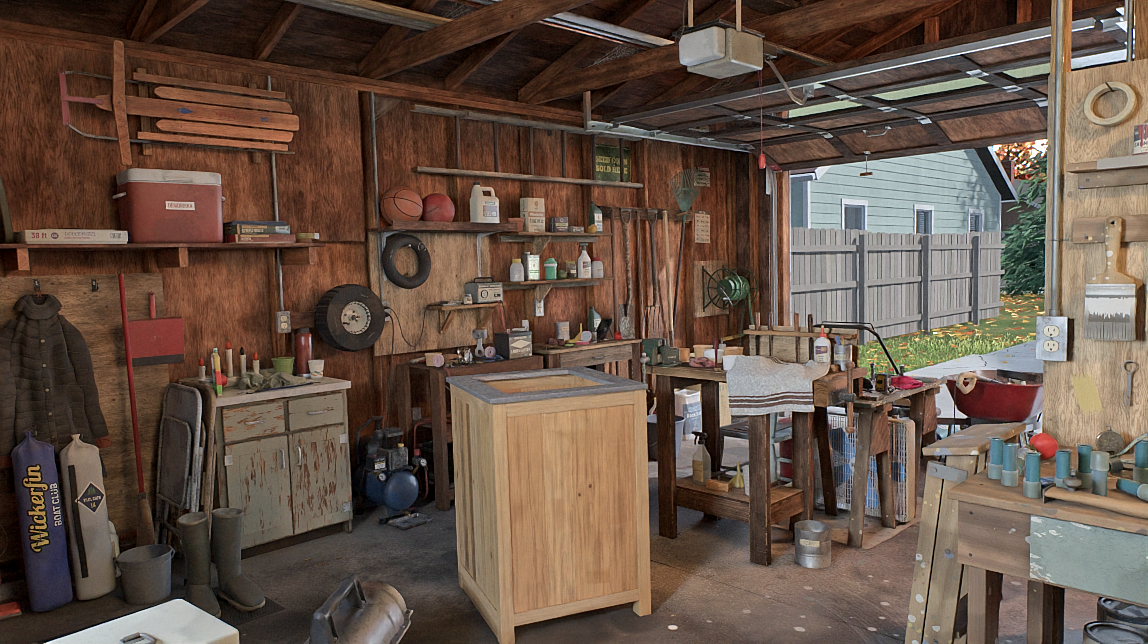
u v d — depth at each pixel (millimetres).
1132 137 1897
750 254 6893
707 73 3711
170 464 3622
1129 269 1921
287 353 4344
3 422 3256
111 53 3619
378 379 4681
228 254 4103
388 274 4572
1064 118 1995
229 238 3811
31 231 3140
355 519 4327
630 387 2938
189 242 3601
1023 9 5288
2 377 3252
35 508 3187
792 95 4080
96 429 3515
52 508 3227
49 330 3378
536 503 2847
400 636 2381
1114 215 1935
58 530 3233
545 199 5633
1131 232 1897
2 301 3349
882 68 3814
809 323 3650
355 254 4609
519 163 5453
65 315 3511
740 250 7067
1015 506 1592
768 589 3246
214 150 3941
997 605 1768
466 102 5013
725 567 3493
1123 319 1887
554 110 5543
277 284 4200
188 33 3926
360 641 2237
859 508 3694
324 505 3949
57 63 3465
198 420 3440
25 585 3426
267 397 3723
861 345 11993
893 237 12834
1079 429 2023
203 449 3507
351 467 4641
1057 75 1977
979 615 1724
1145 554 1448
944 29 5691
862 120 5343
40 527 3186
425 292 4835
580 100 5829
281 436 3782
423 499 4667
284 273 4316
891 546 3686
